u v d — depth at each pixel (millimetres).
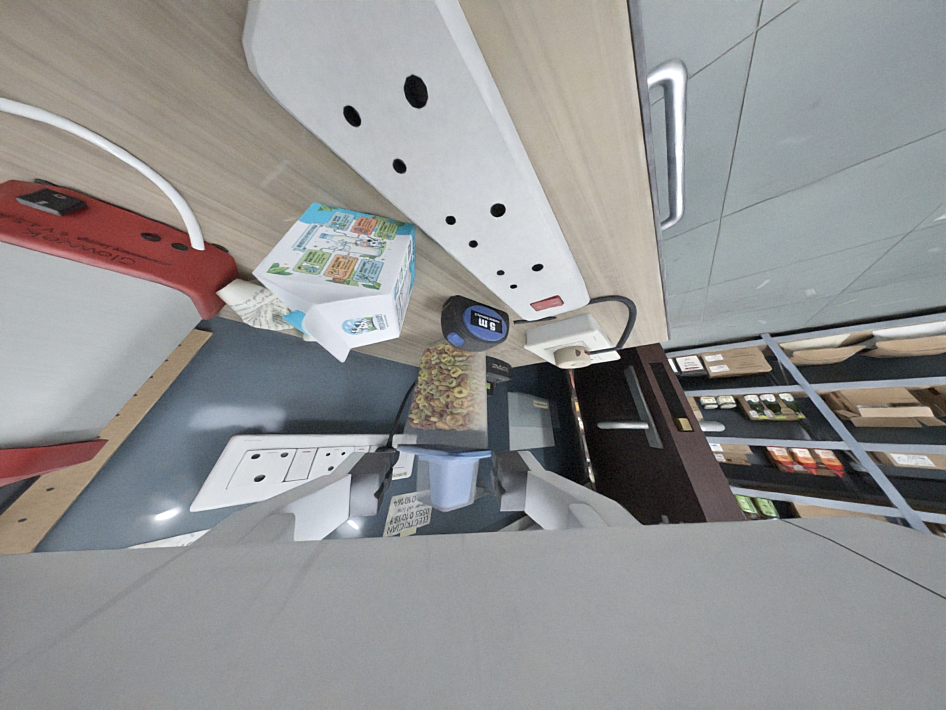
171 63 81
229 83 86
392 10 54
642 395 363
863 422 1398
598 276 186
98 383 116
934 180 676
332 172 115
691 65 479
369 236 125
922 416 1219
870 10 411
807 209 774
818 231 855
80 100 91
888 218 796
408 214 107
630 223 138
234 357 281
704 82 501
